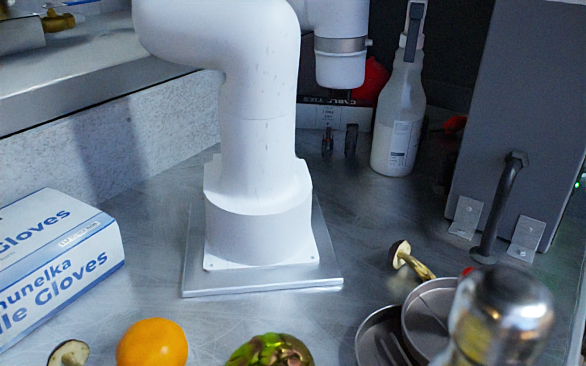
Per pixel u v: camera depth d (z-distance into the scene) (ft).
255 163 1.537
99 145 1.966
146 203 2.075
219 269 1.658
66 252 1.473
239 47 1.345
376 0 3.202
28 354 1.380
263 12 1.322
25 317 1.406
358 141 2.696
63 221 1.591
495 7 1.591
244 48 1.342
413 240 1.919
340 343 1.459
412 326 1.438
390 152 2.279
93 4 3.048
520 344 0.678
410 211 2.099
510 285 0.711
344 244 1.878
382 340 1.459
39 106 1.745
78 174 1.924
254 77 1.377
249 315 1.542
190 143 2.433
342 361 1.403
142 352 1.213
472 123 1.807
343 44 2.103
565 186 1.711
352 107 2.724
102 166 2.013
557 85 1.585
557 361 1.431
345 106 2.724
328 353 1.425
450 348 0.797
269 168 1.558
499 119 1.743
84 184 1.964
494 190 1.873
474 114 1.787
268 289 1.634
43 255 1.439
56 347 1.273
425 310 1.487
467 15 2.918
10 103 1.651
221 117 1.522
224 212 1.589
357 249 1.854
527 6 1.535
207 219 1.713
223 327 1.496
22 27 2.261
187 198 2.121
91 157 1.951
